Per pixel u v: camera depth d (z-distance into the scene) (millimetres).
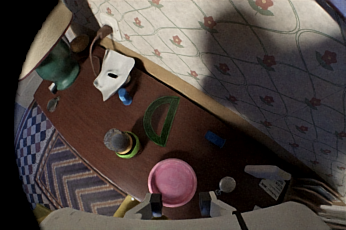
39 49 127
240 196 388
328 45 116
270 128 344
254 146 439
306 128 265
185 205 345
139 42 299
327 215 995
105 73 349
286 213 82
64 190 800
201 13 172
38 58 136
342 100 159
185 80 358
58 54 220
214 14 165
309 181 374
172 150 373
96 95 350
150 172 319
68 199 793
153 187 322
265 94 256
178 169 357
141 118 372
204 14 172
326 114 202
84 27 330
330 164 313
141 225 69
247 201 389
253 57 200
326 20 94
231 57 223
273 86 228
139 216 86
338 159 274
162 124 383
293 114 256
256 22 148
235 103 335
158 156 360
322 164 339
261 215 84
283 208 88
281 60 177
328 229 57
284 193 426
